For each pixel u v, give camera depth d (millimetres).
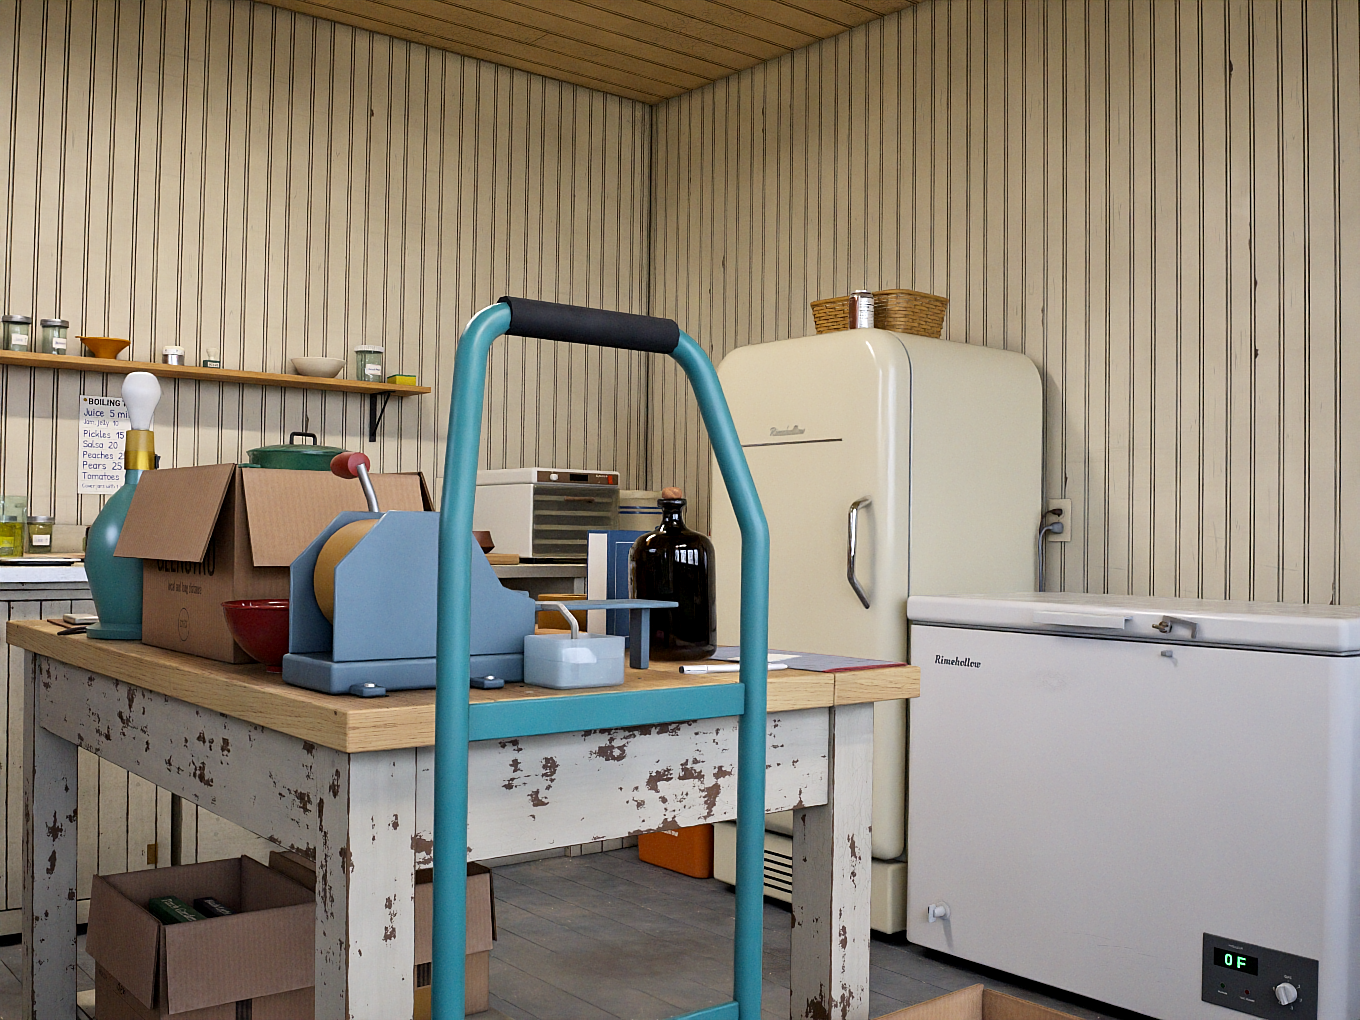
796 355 3453
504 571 3909
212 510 1519
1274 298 3152
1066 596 3217
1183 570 3325
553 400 4786
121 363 3671
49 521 3571
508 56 4551
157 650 1681
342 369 4272
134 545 1685
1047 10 3675
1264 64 3178
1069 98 3612
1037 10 3698
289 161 4159
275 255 4130
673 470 4923
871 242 4174
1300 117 3106
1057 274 3634
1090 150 3558
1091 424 3542
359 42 4308
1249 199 3205
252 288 4084
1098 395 3527
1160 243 3391
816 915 1598
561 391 4804
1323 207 3061
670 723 1437
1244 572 3199
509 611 1376
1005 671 2953
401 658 1299
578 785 1361
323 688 1261
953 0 3933
